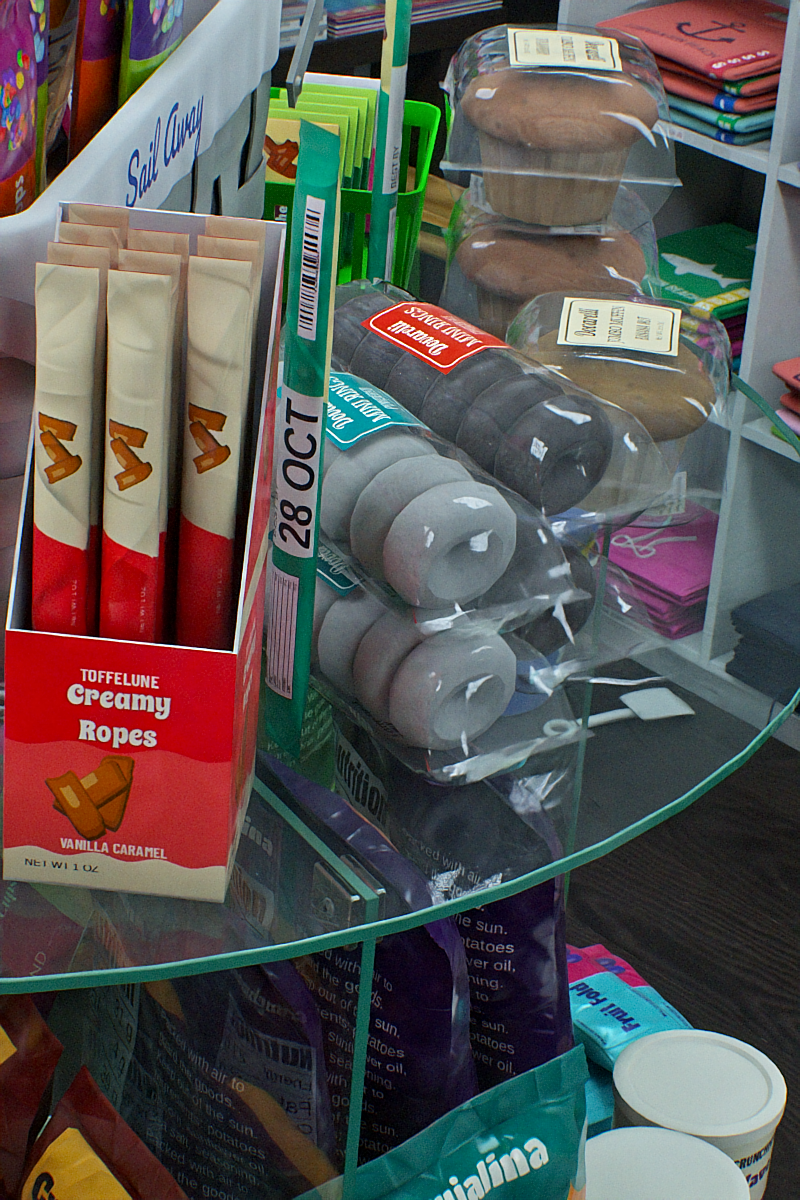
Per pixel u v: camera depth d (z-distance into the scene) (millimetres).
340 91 1475
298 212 940
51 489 887
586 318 1224
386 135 1315
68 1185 1119
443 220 3611
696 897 3269
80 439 880
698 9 3530
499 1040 1327
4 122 981
